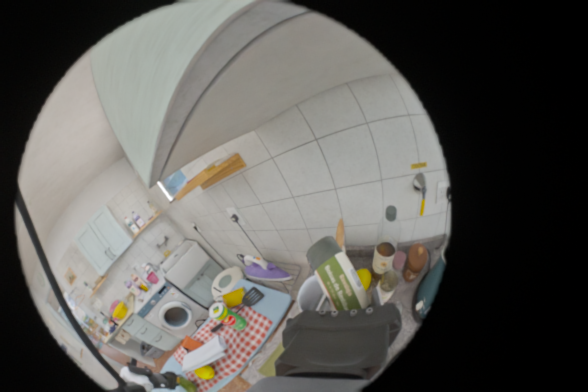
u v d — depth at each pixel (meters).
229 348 0.382
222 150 0.483
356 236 0.343
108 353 0.990
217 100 0.068
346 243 0.389
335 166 0.277
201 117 0.082
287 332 0.084
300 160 0.336
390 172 0.163
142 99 0.056
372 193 0.235
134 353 0.825
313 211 0.415
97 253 1.034
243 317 0.505
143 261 1.630
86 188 1.149
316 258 0.153
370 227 0.286
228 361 0.321
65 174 0.585
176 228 2.008
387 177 0.177
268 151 0.380
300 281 0.789
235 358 0.326
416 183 0.094
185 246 1.925
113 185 1.447
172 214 1.602
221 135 0.181
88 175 1.043
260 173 0.455
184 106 0.057
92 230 1.025
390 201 0.196
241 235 0.843
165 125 0.064
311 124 0.249
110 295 1.181
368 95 0.098
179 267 1.441
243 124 0.191
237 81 0.054
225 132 0.177
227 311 0.427
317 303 0.113
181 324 1.266
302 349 0.051
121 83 0.051
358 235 0.335
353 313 0.056
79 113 0.308
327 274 0.131
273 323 0.408
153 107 0.057
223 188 0.638
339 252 0.137
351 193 0.286
